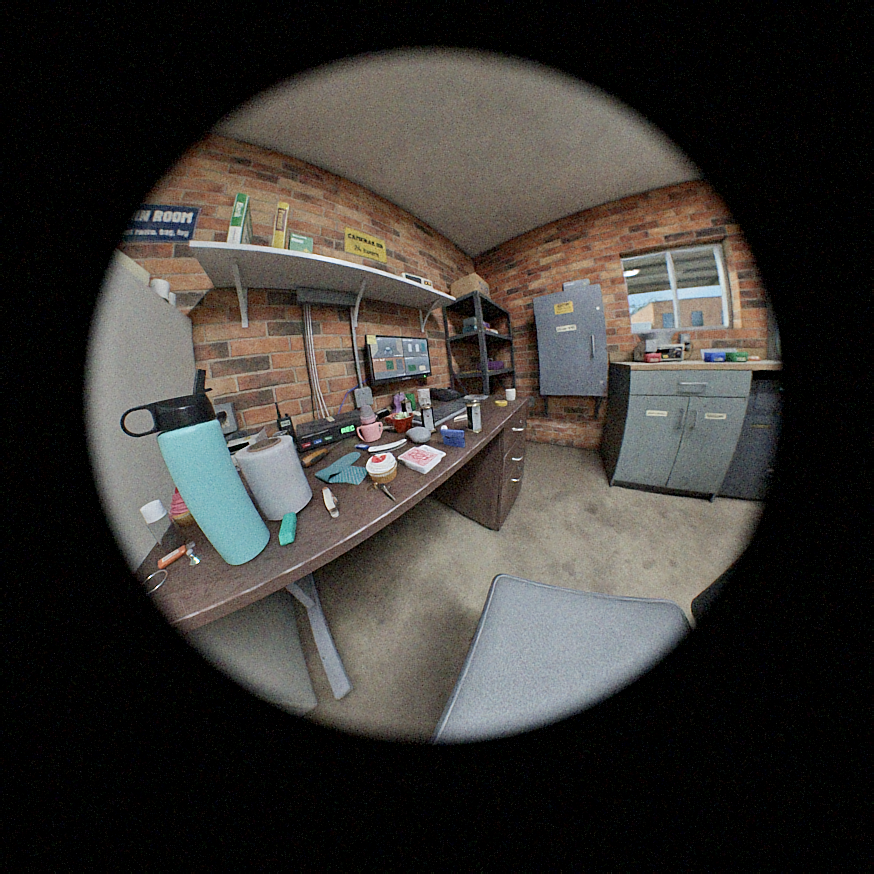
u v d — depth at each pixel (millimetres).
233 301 409
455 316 1494
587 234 896
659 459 560
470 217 1110
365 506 239
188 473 83
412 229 1059
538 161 528
